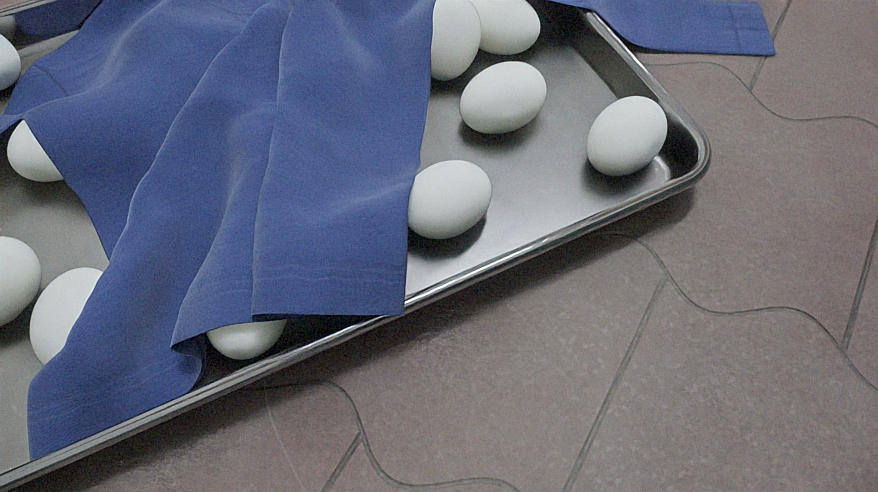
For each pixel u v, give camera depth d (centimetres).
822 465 33.6
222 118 39.7
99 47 48.0
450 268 39.2
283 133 37.2
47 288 34.1
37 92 45.5
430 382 35.7
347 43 42.8
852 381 35.8
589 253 39.9
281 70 40.7
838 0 51.7
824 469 33.5
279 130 37.4
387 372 36.0
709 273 39.2
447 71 44.8
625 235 40.5
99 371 32.5
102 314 32.9
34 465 30.3
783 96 46.5
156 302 35.9
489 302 38.2
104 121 39.2
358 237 33.4
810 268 39.4
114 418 33.3
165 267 36.7
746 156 43.7
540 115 45.3
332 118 40.4
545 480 33.1
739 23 49.8
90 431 32.6
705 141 40.3
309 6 42.3
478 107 41.8
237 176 37.8
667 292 38.5
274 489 32.8
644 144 39.8
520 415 34.8
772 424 34.6
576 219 41.0
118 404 33.3
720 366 36.3
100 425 32.9
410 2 45.9
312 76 40.2
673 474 33.3
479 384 35.7
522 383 35.7
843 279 39.0
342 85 41.2
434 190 37.1
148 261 35.6
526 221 40.9
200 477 33.1
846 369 36.2
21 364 36.0
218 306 33.2
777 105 46.0
